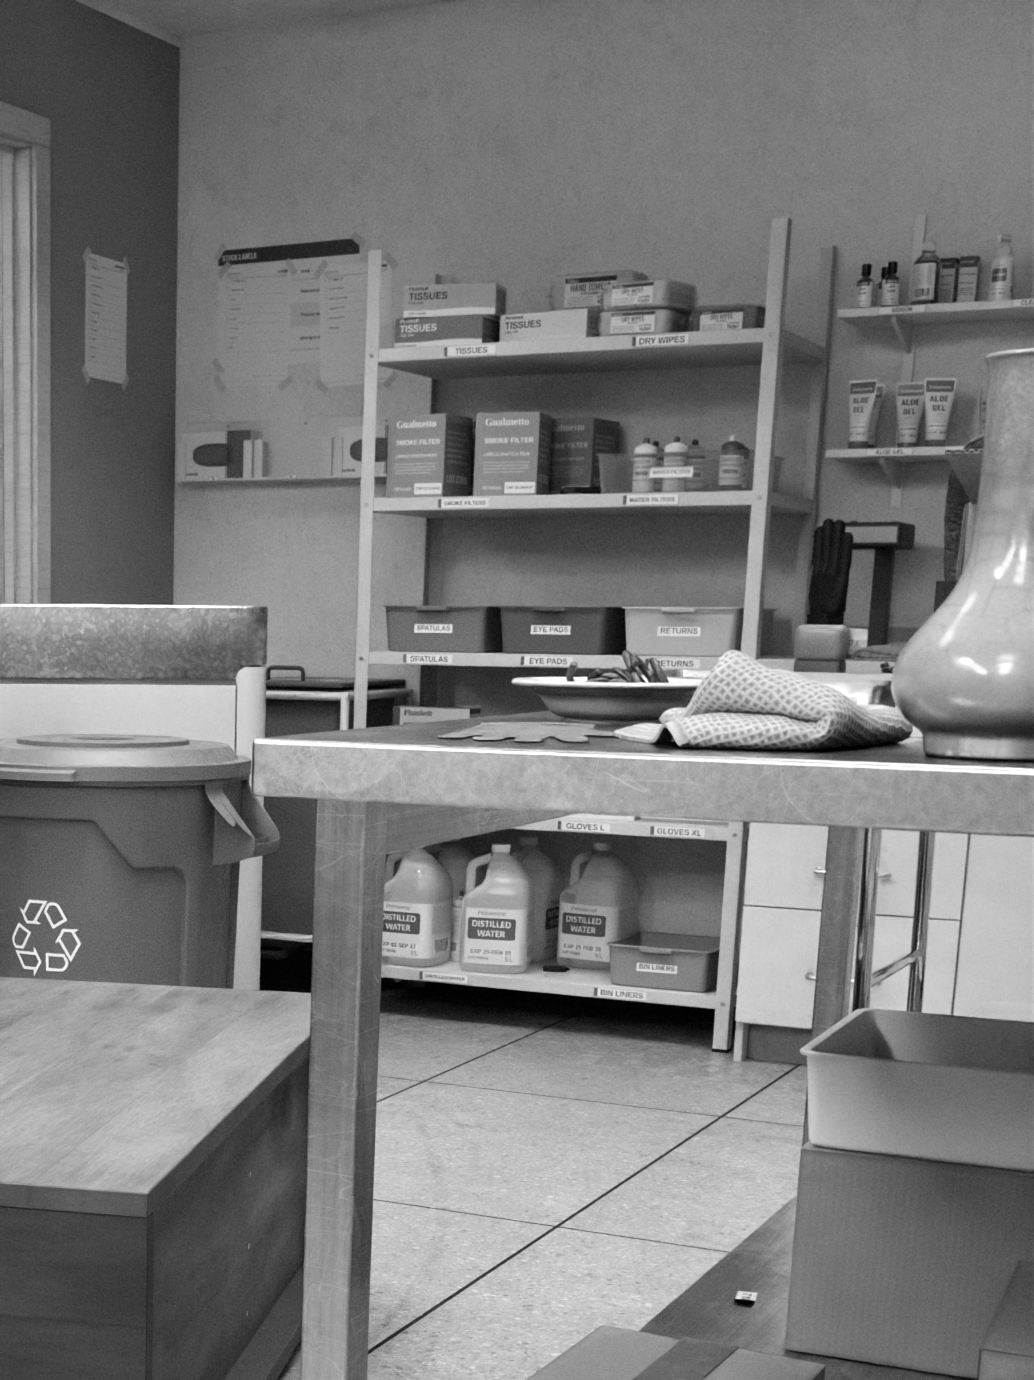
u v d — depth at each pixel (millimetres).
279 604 6126
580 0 5402
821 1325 2334
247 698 4800
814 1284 2329
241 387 6052
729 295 5368
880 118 5122
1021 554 1358
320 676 6108
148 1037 2910
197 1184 2566
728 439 5437
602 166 5456
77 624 4736
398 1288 3392
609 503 5138
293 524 6057
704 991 5298
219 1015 3075
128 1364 2173
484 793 1486
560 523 5688
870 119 5133
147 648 4759
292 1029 2976
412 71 5643
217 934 4331
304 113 5807
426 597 5856
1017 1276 2068
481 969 5559
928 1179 2251
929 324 5142
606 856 5609
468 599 5851
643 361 5284
